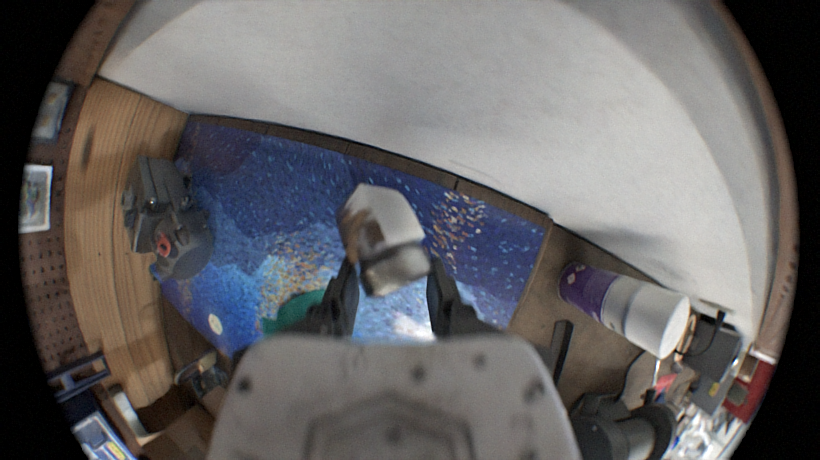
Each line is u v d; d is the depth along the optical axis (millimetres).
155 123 198
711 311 173
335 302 98
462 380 50
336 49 84
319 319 87
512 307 262
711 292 110
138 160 145
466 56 69
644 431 137
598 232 224
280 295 278
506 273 260
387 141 229
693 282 141
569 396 297
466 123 130
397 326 271
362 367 54
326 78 118
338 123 212
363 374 51
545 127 94
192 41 61
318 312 92
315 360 54
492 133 129
